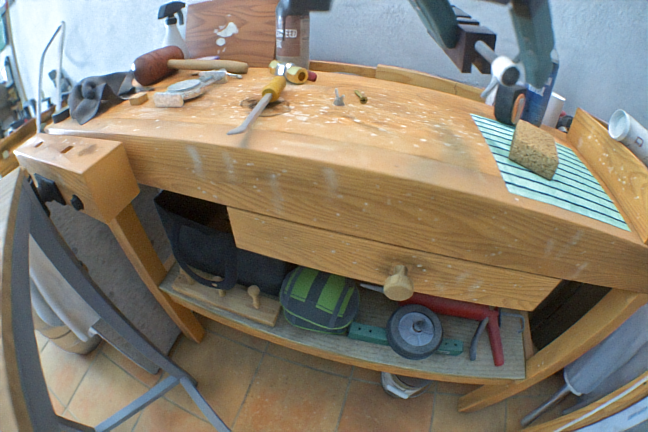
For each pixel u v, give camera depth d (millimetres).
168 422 653
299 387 805
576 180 248
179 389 755
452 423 665
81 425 427
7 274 114
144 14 650
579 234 193
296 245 334
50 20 704
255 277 597
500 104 338
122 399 675
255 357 883
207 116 328
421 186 229
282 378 828
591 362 415
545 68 123
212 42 635
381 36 558
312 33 601
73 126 350
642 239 160
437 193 228
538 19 89
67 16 682
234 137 279
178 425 652
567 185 236
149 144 300
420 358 458
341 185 256
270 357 887
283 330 579
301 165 255
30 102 859
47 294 415
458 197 223
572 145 349
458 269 279
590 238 189
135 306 711
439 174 235
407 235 269
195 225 547
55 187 285
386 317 605
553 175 231
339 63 596
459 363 500
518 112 339
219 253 609
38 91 748
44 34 762
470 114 377
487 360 494
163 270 661
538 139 257
